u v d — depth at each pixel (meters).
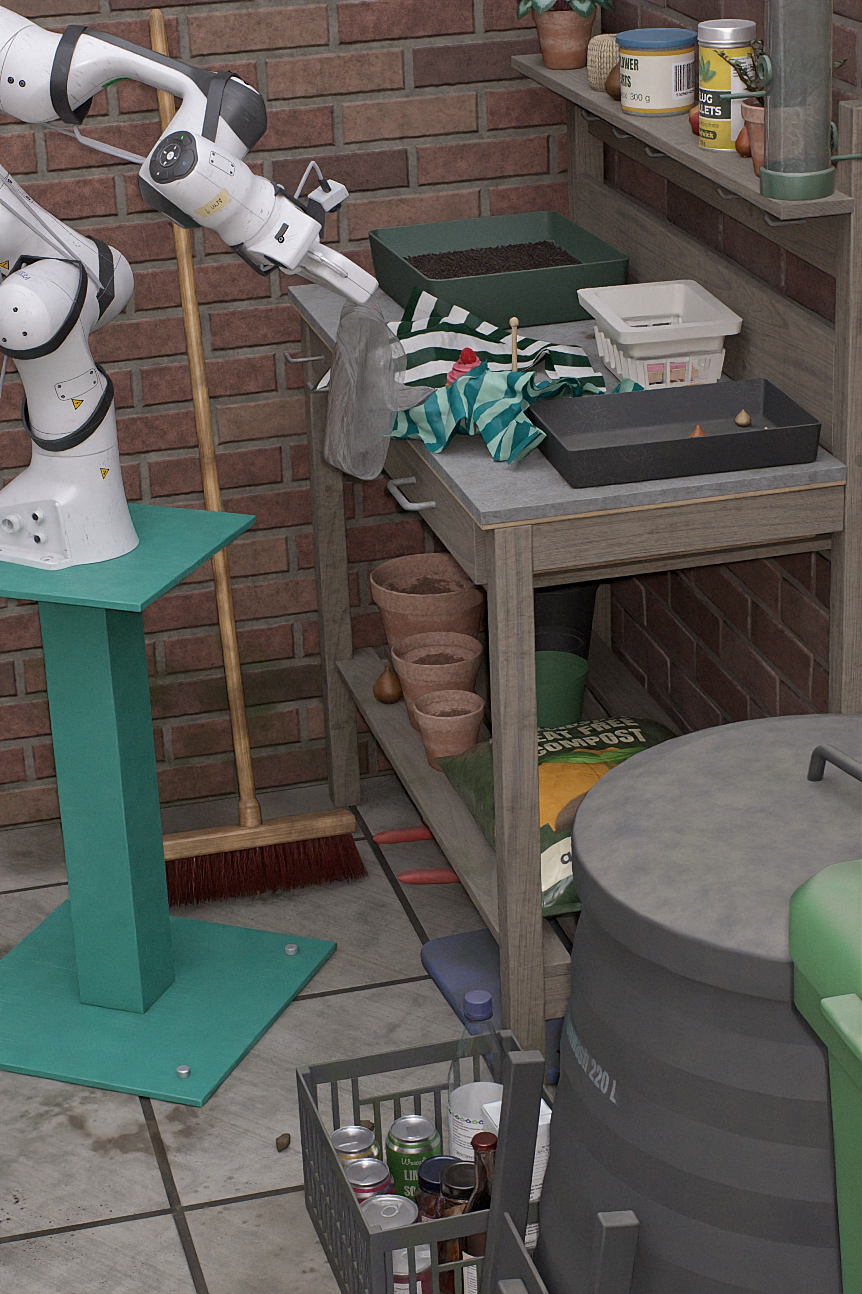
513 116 3.974
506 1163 2.491
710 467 3.025
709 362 3.306
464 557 3.070
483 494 2.997
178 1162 3.284
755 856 2.208
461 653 3.883
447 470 3.083
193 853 3.870
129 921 3.551
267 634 4.183
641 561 3.091
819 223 3.076
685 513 3.016
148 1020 3.589
